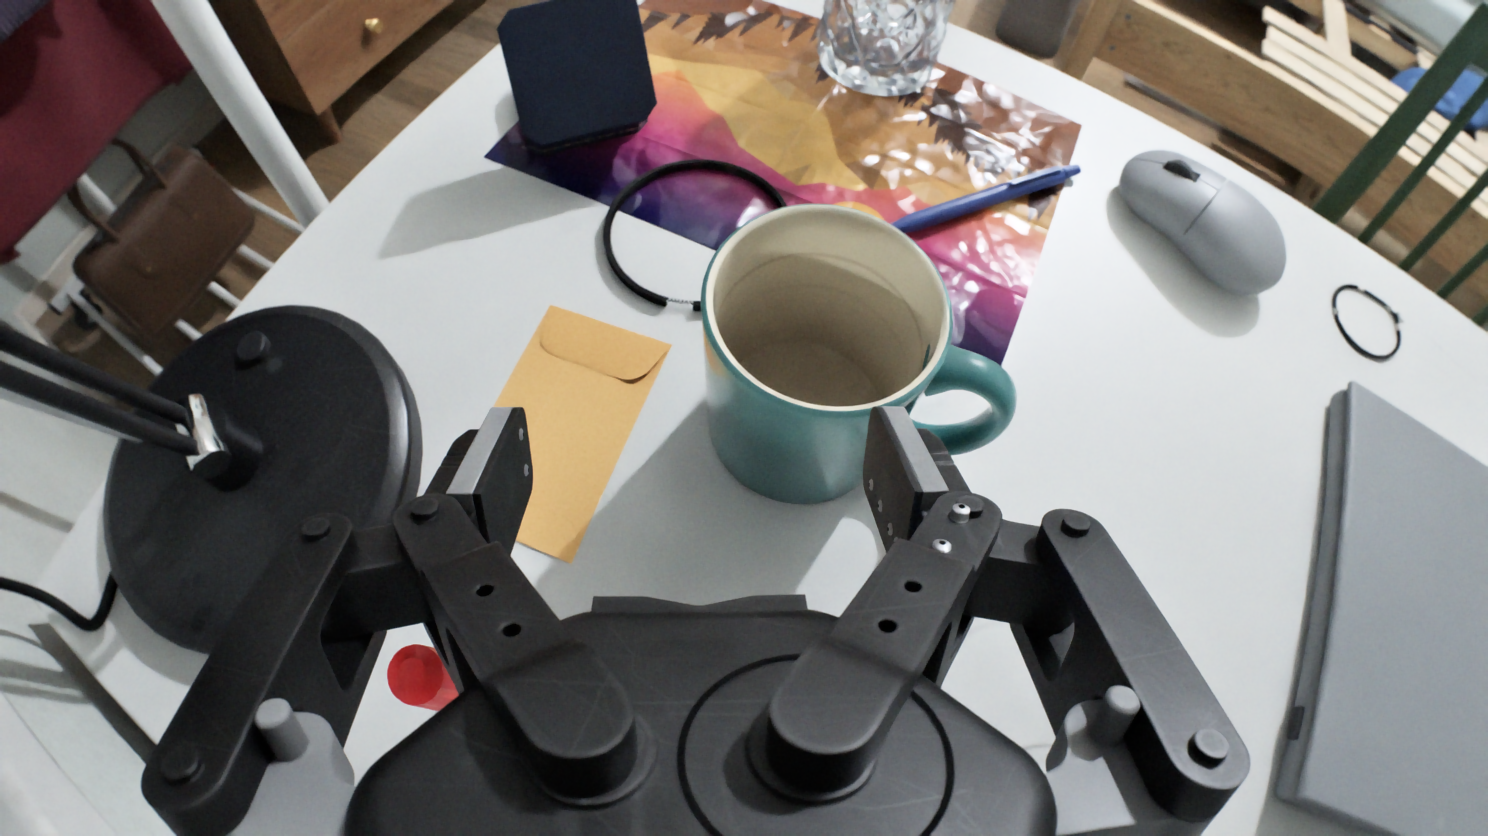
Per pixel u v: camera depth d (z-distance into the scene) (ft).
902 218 1.138
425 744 0.245
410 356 1.029
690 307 1.083
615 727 0.229
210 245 3.259
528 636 0.275
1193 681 0.277
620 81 1.058
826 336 1.010
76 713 0.762
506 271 1.097
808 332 1.012
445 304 1.068
